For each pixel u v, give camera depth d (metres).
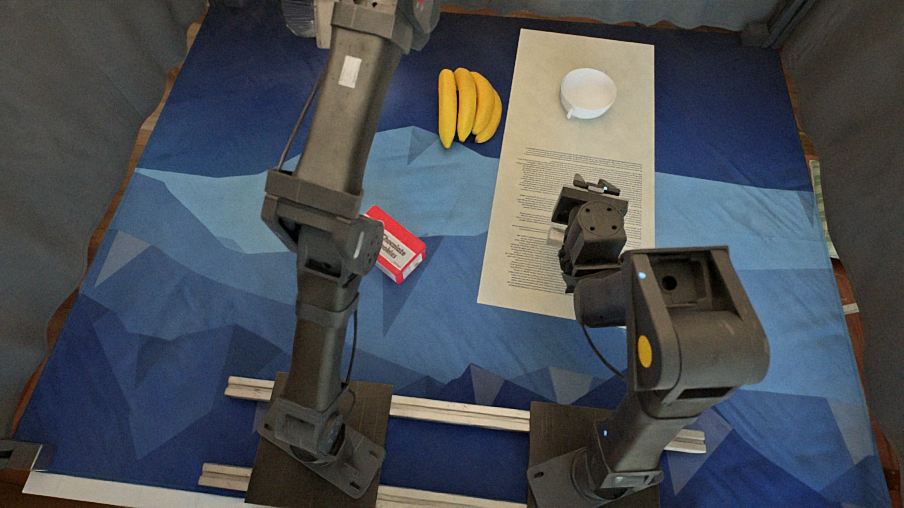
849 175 0.868
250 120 1.016
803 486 0.717
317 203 0.424
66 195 0.831
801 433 0.749
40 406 0.772
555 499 0.671
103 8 0.860
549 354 0.803
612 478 0.558
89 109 0.862
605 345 0.809
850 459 0.733
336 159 0.426
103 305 0.843
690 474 0.725
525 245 0.888
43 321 0.820
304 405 0.571
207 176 0.957
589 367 0.794
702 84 1.052
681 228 0.902
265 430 0.711
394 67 0.450
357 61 0.419
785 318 0.827
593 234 0.605
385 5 0.418
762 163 0.963
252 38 1.118
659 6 1.085
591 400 0.771
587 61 1.082
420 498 0.686
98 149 0.881
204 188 0.945
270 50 1.102
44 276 0.794
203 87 1.056
